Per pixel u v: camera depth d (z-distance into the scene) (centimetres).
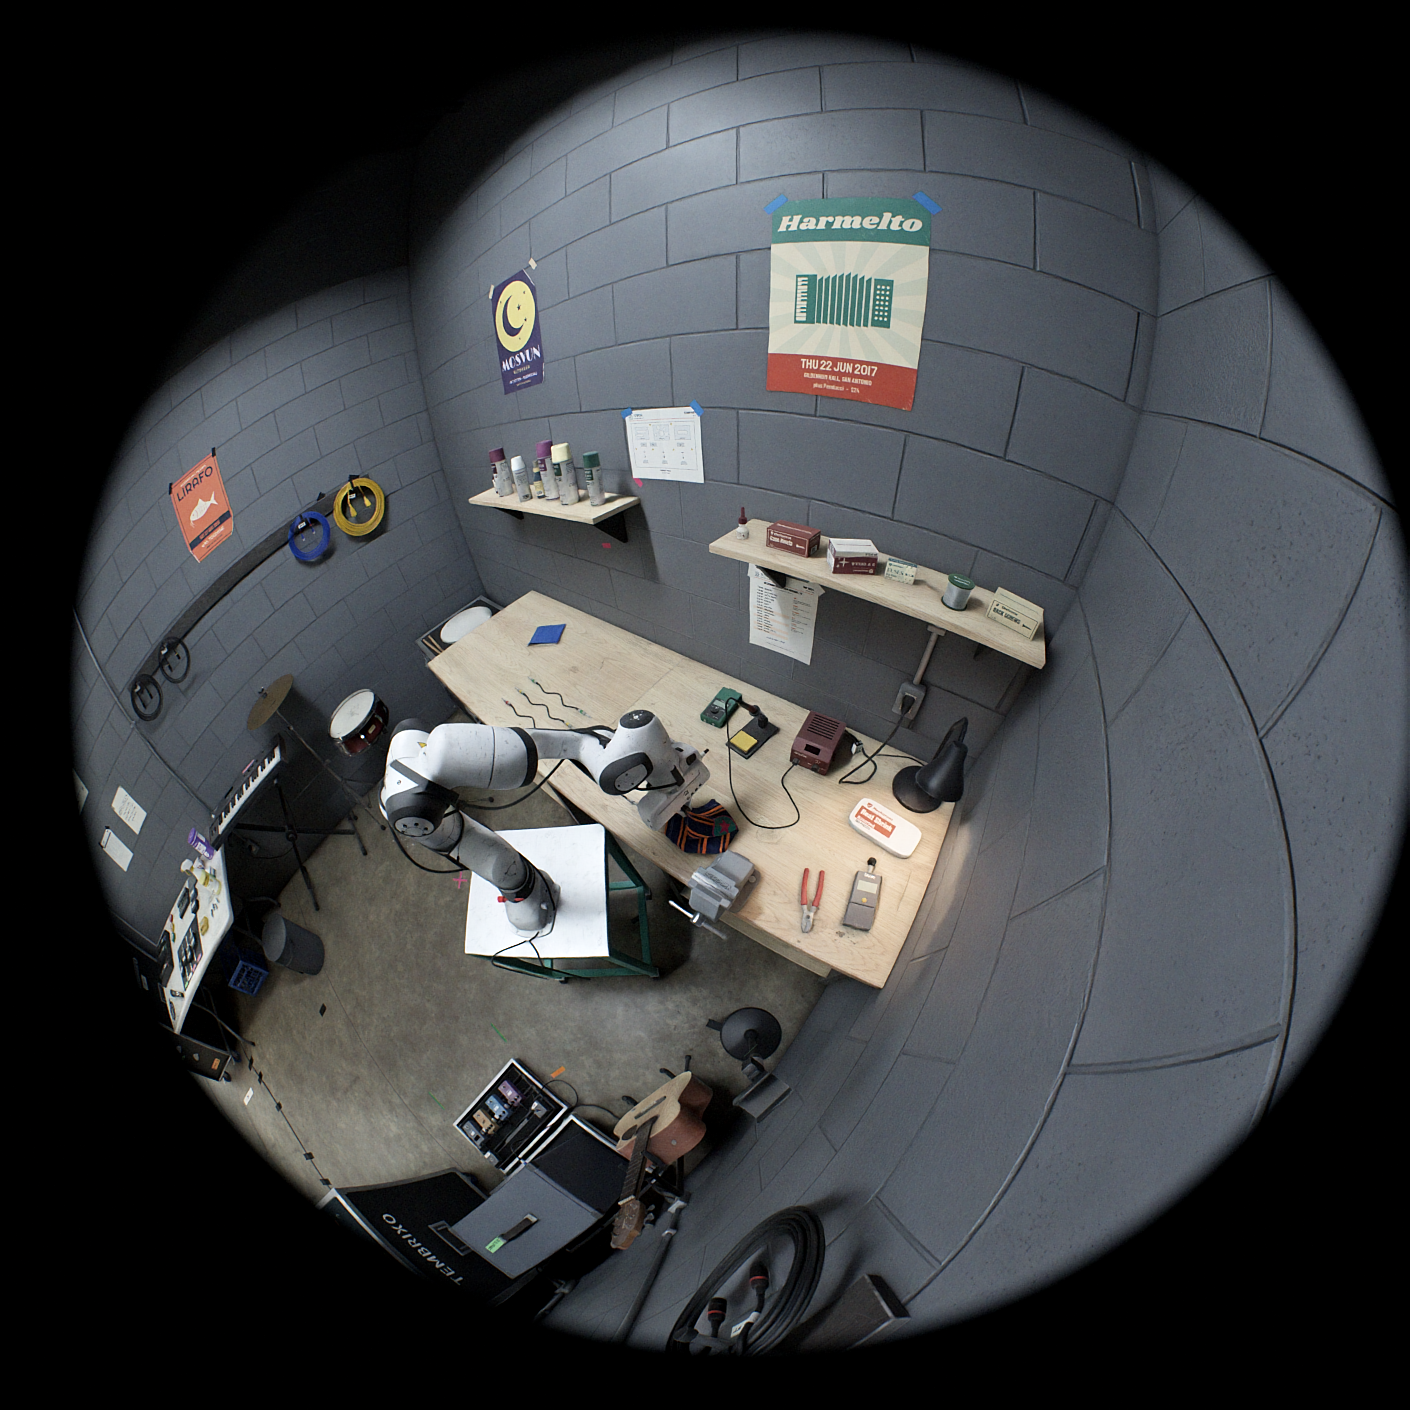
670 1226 35.5
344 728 145.1
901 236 37.3
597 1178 53.9
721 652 143.4
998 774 80.1
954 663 94.5
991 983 35.3
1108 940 20.6
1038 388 46.1
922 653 98.4
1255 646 13.6
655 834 104.5
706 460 95.8
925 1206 11.3
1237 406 10.9
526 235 58.9
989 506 66.8
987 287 37.6
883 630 101.0
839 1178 24.8
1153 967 13.6
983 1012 32.3
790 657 126.3
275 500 90.9
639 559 135.4
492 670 151.6
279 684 116.6
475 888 98.3
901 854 96.8
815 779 117.4
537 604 186.5
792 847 102.2
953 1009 39.5
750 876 94.4
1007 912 43.2
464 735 53.6
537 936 90.0
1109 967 18.4
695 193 41.9
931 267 39.9
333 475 117.0
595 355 86.9
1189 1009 8.0
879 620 99.8
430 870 63.2
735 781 117.1
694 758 88.8
